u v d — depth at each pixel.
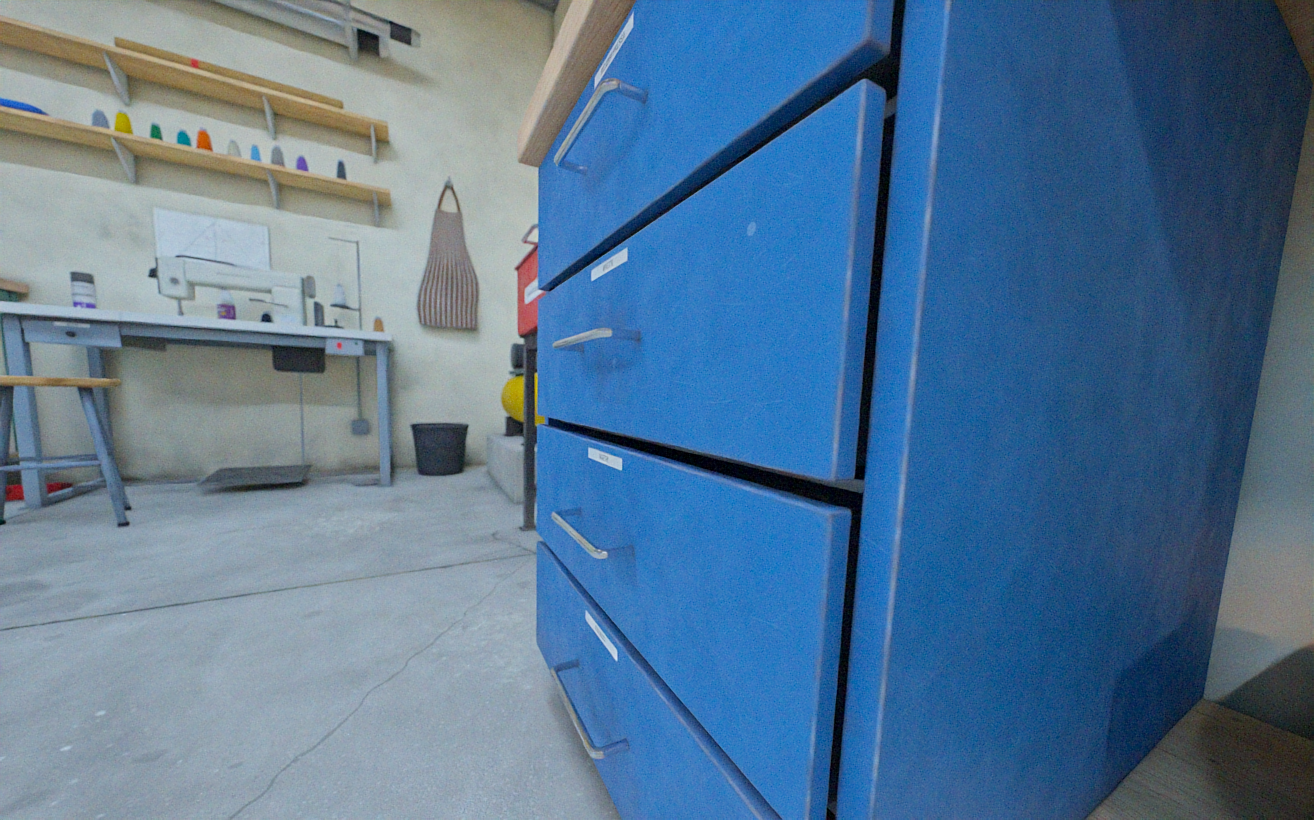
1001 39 0.193
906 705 0.216
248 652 0.828
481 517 1.742
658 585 0.356
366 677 0.768
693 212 0.300
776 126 0.246
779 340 0.233
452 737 0.643
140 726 0.644
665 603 0.346
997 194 0.204
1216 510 0.463
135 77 2.024
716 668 0.289
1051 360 0.248
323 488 2.136
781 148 0.229
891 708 0.210
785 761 0.236
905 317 0.192
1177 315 0.339
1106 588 0.331
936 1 0.178
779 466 0.235
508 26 2.725
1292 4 0.372
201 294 2.211
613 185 0.415
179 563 1.216
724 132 0.269
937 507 0.209
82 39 1.821
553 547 0.624
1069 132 0.230
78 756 0.590
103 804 0.525
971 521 0.226
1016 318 0.225
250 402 2.345
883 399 0.202
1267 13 0.362
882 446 0.203
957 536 0.221
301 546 1.372
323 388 2.487
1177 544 0.408
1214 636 0.540
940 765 0.239
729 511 0.273
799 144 0.218
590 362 0.479
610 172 0.420
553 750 0.625
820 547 0.213
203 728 0.644
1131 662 0.381
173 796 0.538
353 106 2.412
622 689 0.424
